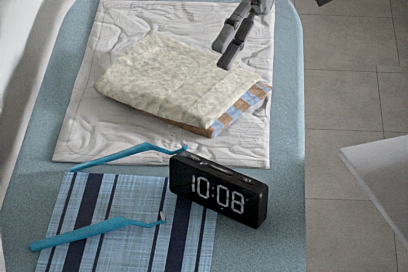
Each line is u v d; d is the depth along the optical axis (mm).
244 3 1516
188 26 1846
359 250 2757
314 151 3089
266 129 1614
